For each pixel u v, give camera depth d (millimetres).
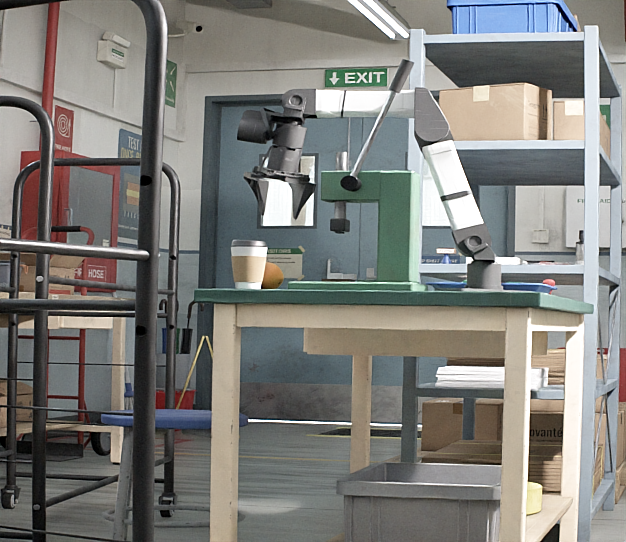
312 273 8437
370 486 2568
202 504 4500
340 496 4797
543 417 4755
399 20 7638
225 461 2563
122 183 7702
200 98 8491
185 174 8489
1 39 6295
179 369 8015
